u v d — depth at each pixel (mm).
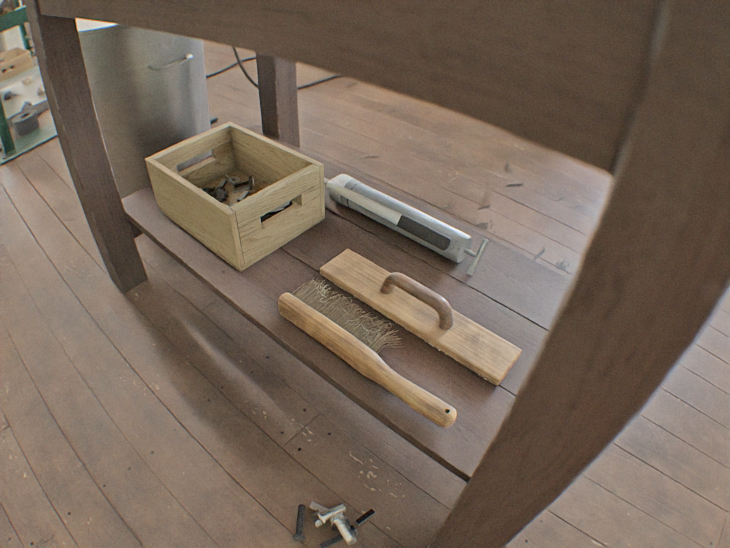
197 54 1100
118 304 1045
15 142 1707
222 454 785
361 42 255
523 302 795
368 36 249
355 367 677
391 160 1544
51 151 1642
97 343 956
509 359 681
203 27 344
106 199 914
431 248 871
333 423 840
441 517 706
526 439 324
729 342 962
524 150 1635
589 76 181
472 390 664
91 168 852
